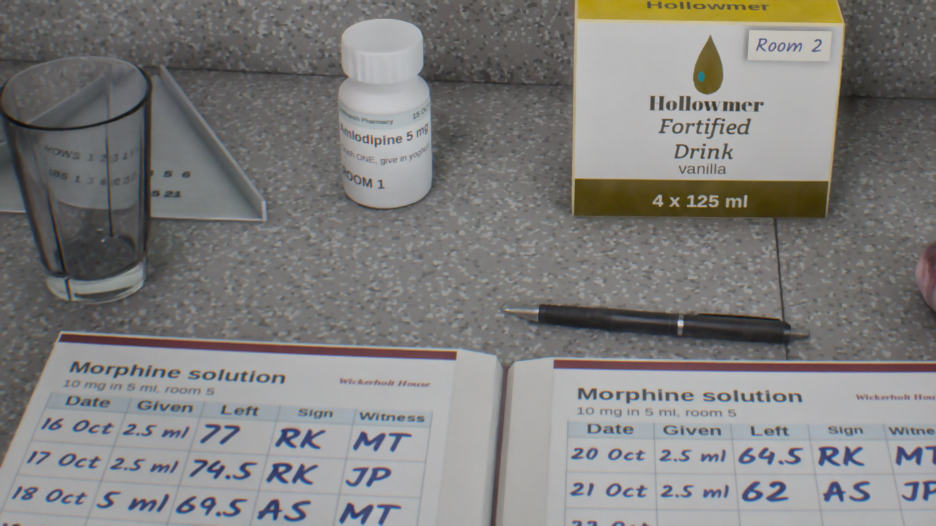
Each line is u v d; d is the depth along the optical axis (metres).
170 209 0.864
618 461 0.690
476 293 0.814
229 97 0.979
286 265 0.828
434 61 1.002
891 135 0.968
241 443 0.683
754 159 0.869
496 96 0.994
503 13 0.989
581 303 0.810
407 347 0.750
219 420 0.696
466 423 0.706
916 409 0.726
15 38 1.001
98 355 0.730
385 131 0.857
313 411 0.705
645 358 0.773
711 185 0.874
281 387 0.718
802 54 0.843
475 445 0.694
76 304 0.787
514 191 0.900
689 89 0.851
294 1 0.988
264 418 0.699
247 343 0.745
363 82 0.851
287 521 0.642
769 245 0.862
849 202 0.902
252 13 0.992
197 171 0.900
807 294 0.824
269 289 0.808
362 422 0.700
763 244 0.862
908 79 1.003
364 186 0.872
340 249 0.843
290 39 0.998
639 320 0.786
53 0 0.990
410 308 0.801
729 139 0.864
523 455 0.694
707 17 0.841
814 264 0.847
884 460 0.695
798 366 0.753
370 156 0.864
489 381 0.735
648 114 0.856
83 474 0.658
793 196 0.879
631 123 0.858
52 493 0.646
